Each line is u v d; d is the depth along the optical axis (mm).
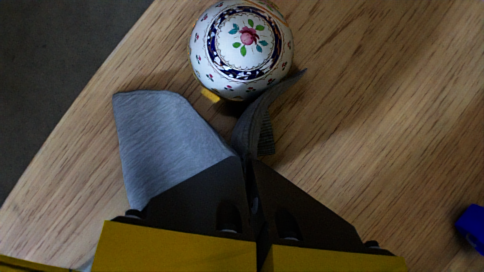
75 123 306
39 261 318
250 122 195
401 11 302
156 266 106
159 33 300
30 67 1136
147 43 301
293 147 312
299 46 304
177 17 299
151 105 294
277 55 230
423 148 315
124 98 295
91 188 312
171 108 288
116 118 297
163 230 115
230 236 121
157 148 300
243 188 152
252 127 193
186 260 109
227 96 257
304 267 115
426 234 323
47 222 314
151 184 303
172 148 299
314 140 312
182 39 301
